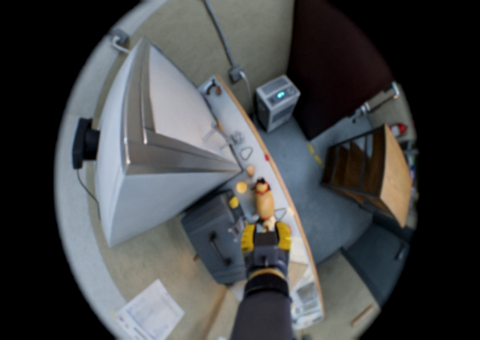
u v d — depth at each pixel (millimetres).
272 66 667
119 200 68
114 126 62
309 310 457
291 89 691
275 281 68
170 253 437
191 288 412
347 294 429
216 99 548
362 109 363
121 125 54
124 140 51
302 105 890
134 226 177
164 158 88
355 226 1028
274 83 737
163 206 204
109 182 68
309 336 301
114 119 64
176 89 194
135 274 219
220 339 268
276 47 473
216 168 205
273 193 507
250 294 69
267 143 1349
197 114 262
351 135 996
